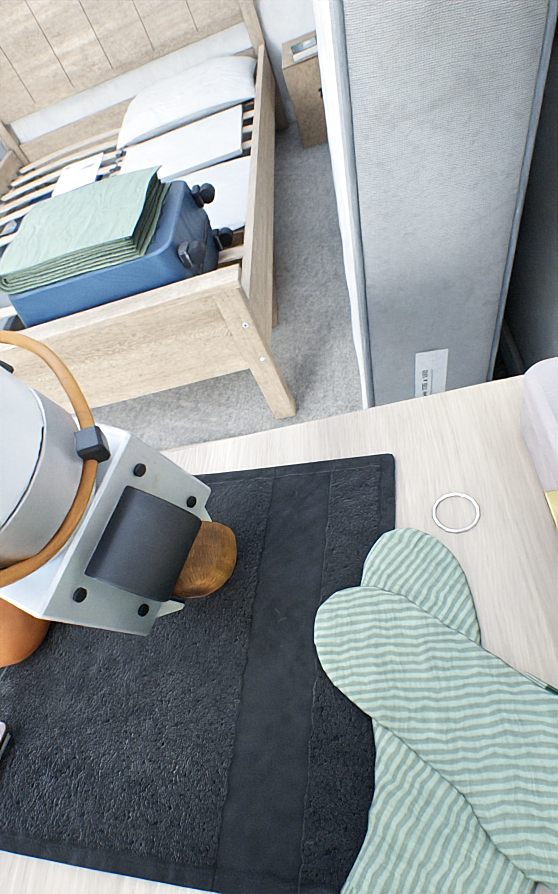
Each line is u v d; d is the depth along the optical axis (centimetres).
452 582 28.6
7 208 238.0
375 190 60.3
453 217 63.0
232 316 117.0
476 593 28.3
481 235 64.7
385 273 69.1
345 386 144.8
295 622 30.2
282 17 230.7
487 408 35.0
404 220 63.2
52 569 19.9
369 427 37.3
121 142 224.3
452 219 63.2
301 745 26.4
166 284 121.4
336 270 177.7
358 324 80.2
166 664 31.3
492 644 26.6
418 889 21.6
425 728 24.6
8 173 260.5
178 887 24.9
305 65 214.7
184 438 153.7
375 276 69.6
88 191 133.3
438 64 50.6
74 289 123.1
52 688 32.9
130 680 31.5
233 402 155.9
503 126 54.9
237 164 179.9
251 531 34.9
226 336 122.8
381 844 22.7
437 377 84.7
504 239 65.5
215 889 24.0
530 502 30.2
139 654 32.3
